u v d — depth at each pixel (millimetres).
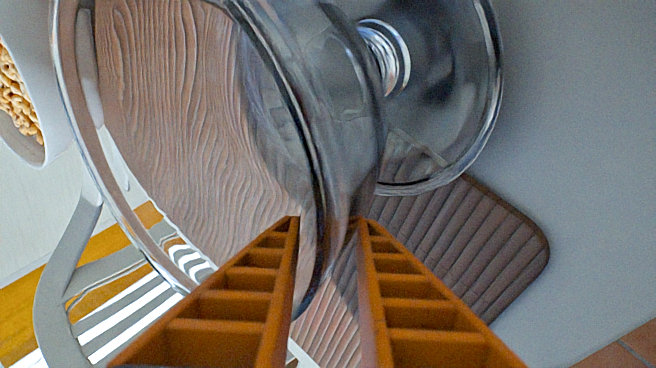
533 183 184
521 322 220
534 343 221
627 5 139
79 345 870
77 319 2020
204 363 85
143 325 1933
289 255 112
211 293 93
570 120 164
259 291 104
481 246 209
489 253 208
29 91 312
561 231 186
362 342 105
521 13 158
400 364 83
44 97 322
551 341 214
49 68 321
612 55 147
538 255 192
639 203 162
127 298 916
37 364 1750
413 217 228
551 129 170
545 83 164
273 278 103
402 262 112
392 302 93
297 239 128
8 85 373
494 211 196
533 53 162
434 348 82
